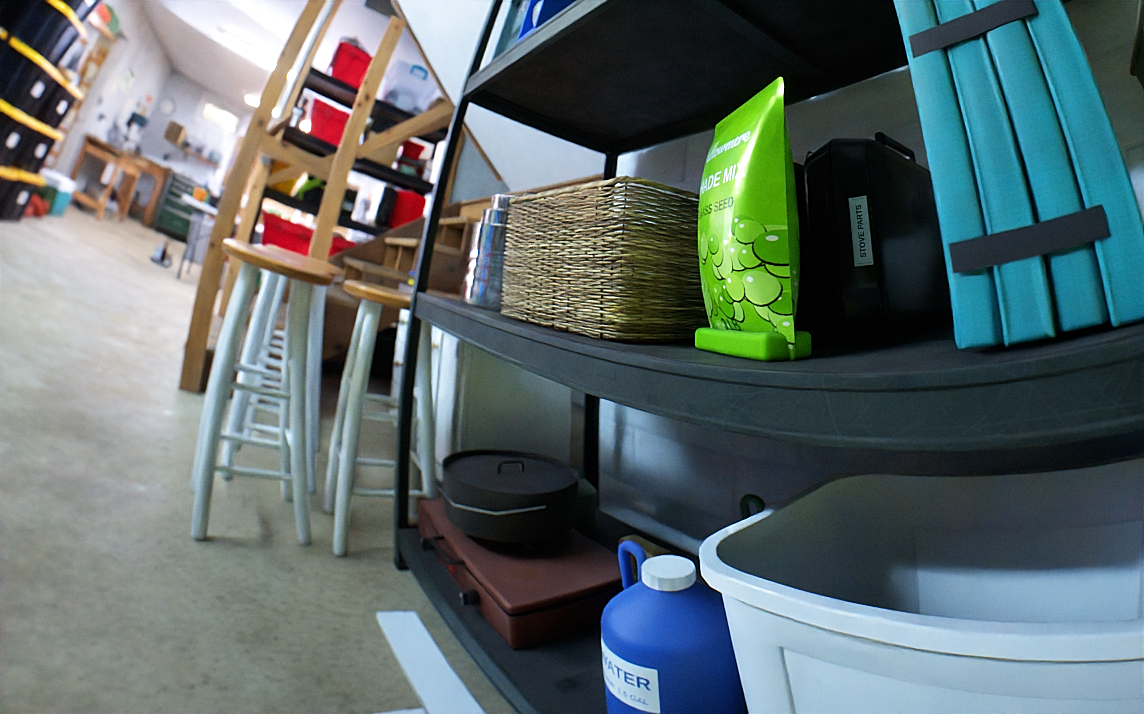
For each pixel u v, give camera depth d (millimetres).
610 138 1552
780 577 316
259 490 366
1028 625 121
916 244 606
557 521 529
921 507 420
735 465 827
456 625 254
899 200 614
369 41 3016
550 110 1358
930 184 751
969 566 321
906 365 292
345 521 394
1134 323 229
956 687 104
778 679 157
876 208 549
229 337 459
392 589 307
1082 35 908
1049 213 298
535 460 719
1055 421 193
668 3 926
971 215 333
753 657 181
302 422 494
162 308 972
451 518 450
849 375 288
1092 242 271
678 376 369
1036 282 274
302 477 405
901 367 286
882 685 127
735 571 248
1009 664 103
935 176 368
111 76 2028
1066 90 334
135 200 2507
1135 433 457
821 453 752
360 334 803
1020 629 119
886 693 120
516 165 2114
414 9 2029
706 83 1213
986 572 304
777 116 542
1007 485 384
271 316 839
